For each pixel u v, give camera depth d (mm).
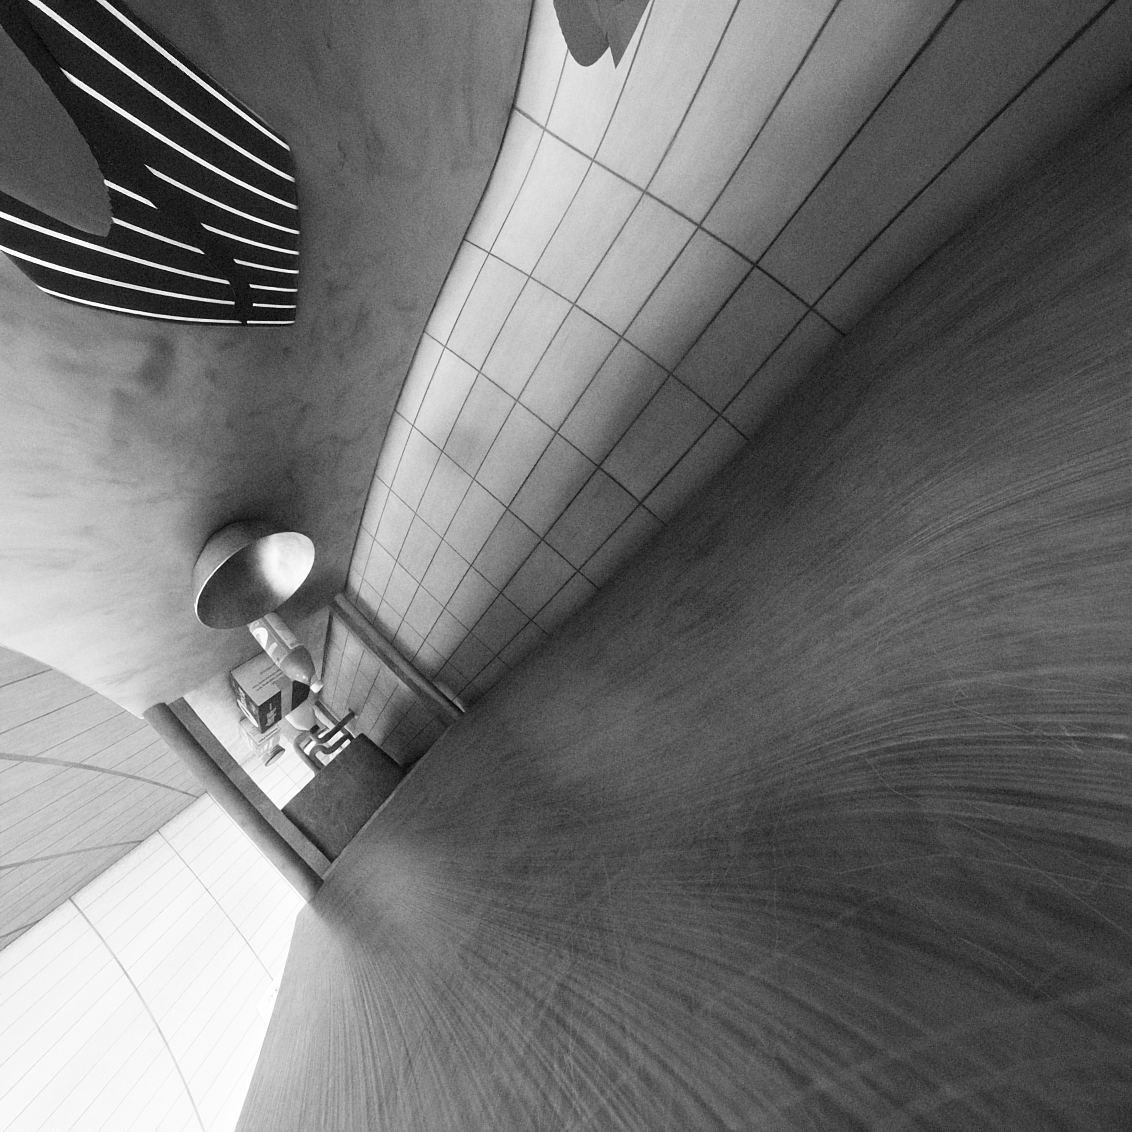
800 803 76
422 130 359
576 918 103
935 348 176
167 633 575
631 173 406
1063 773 53
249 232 302
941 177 313
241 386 414
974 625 72
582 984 85
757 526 249
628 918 89
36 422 297
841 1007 54
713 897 76
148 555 450
